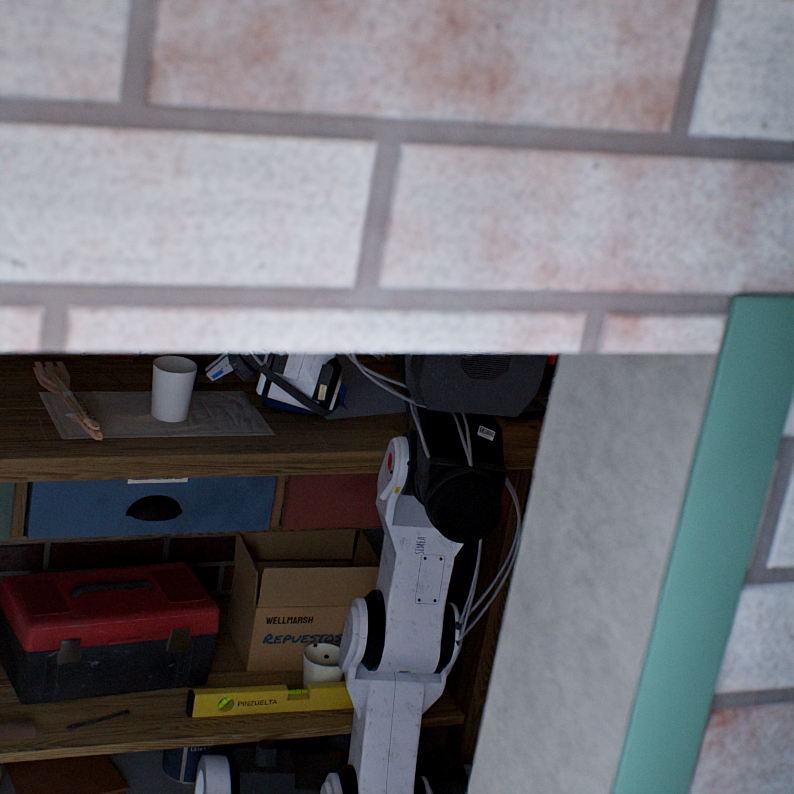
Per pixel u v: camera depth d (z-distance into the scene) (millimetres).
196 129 751
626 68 810
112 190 746
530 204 820
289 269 790
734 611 965
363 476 3517
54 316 762
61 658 3614
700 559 941
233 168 761
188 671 3772
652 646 954
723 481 925
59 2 708
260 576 4015
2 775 3825
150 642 3696
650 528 954
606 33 799
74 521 3329
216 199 764
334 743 4124
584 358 1015
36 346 762
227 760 3652
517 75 792
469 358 2955
